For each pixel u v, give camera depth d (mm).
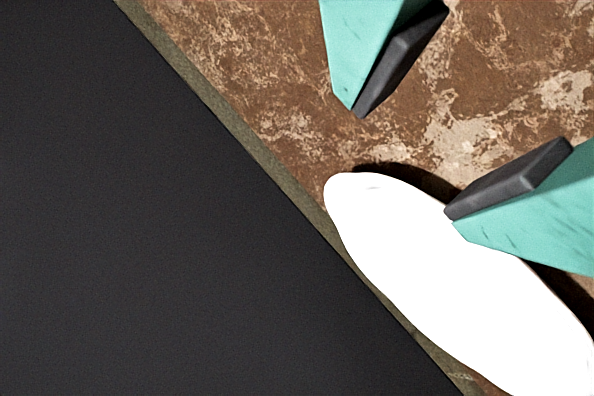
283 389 748
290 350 762
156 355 717
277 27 645
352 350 783
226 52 718
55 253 712
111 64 781
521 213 79
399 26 76
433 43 539
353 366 779
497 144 556
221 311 750
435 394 800
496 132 550
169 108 789
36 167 727
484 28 499
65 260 713
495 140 555
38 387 674
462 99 553
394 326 806
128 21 800
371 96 96
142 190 756
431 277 699
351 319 792
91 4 792
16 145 726
